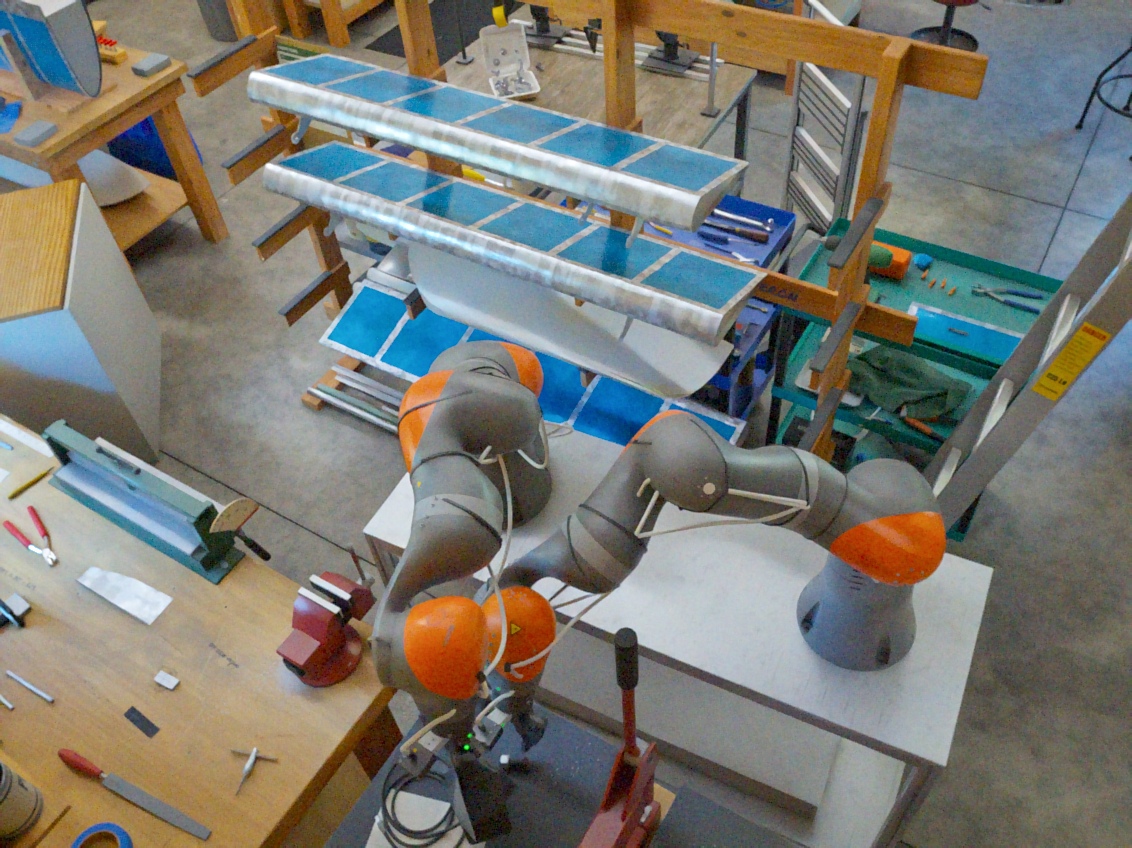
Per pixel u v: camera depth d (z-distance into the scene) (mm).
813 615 1888
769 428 3009
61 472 2225
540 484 2142
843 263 1899
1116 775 2540
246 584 2059
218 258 4357
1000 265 2669
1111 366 3565
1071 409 3433
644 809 1589
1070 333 1717
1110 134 4620
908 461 3110
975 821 2485
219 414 3674
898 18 5562
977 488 2099
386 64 5539
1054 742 2613
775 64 4947
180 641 1972
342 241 3500
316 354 3873
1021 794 2524
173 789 1757
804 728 2432
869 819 2364
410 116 2237
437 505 1366
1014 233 4137
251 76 2438
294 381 3773
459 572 1375
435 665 1238
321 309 4064
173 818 1712
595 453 2265
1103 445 3311
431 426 1442
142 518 2117
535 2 2252
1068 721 2651
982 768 2578
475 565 1379
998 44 5289
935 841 2457
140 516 2121
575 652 2619
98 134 3660
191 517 1990
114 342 3349
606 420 2807
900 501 1570
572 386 2887
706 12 2035
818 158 3645
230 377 3812
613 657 2602
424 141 2222
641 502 1519
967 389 2842
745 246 2907
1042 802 2506
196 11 6228
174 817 1713
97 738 1834
